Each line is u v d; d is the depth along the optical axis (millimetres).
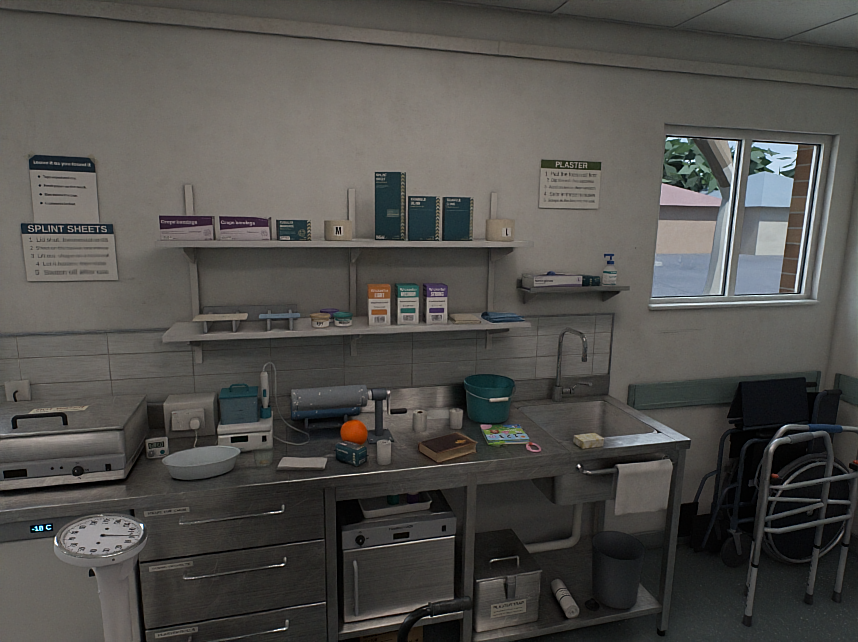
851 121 2849
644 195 2622
